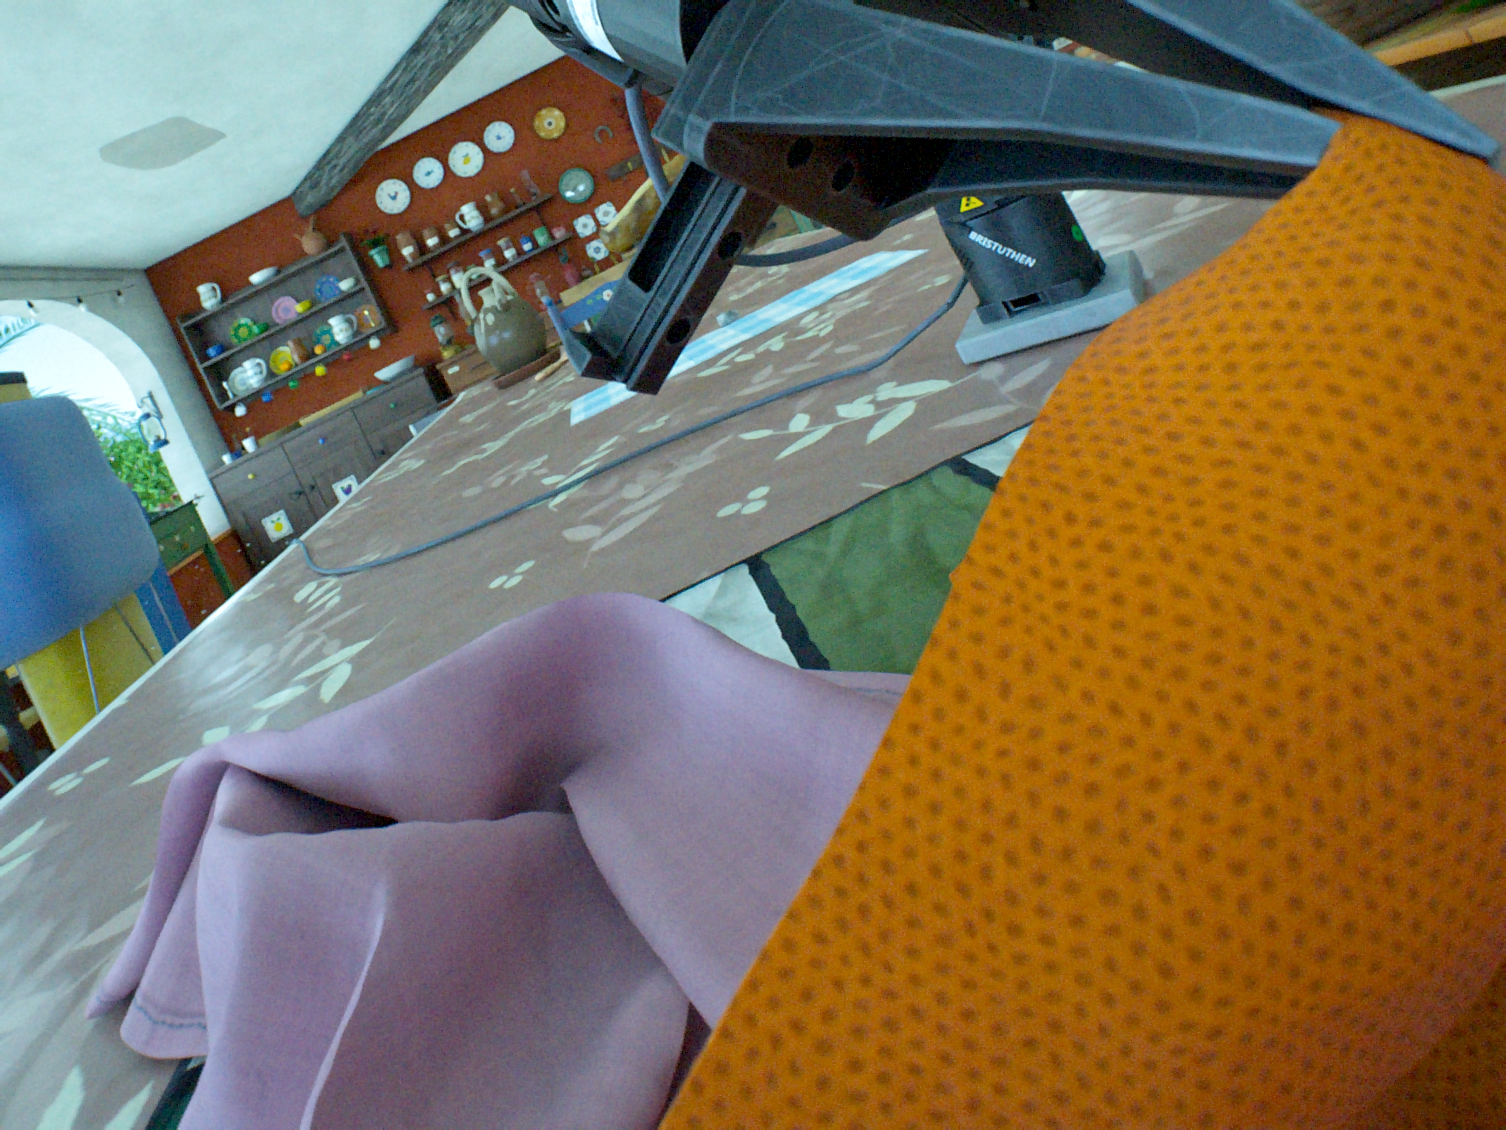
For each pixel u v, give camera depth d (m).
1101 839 0.066
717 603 0.303
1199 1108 0.063
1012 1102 0.064
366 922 0.152
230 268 5.611
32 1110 0.214
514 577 0.457
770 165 0.133
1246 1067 0.063
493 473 0.823
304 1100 0.147
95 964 0.270
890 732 0.073
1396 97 0.082
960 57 0.103
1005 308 0.425
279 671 0.502
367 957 0.151
